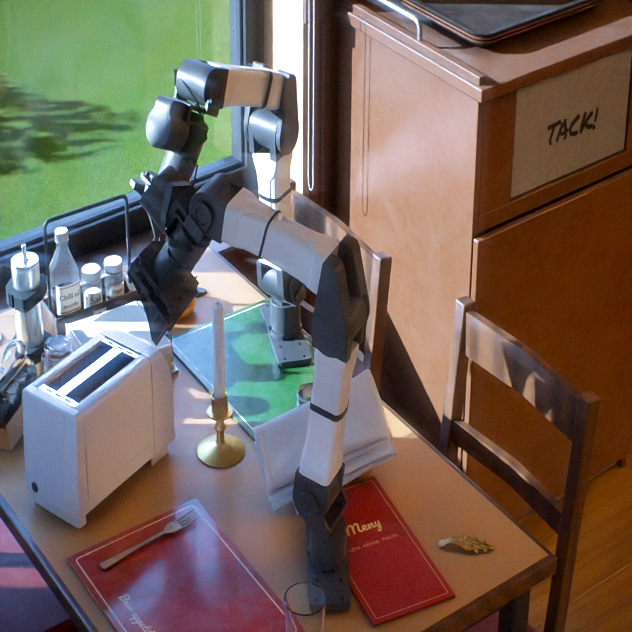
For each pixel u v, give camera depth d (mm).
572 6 3558
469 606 2463
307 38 3663
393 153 3604
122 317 3032
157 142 2579
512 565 2541
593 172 3627
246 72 2722
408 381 3764
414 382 3743
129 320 3023
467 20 3523
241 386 2937
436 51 3389
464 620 2456
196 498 2675
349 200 3804
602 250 3712
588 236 3659
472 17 3538
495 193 3429
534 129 3450
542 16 3502
